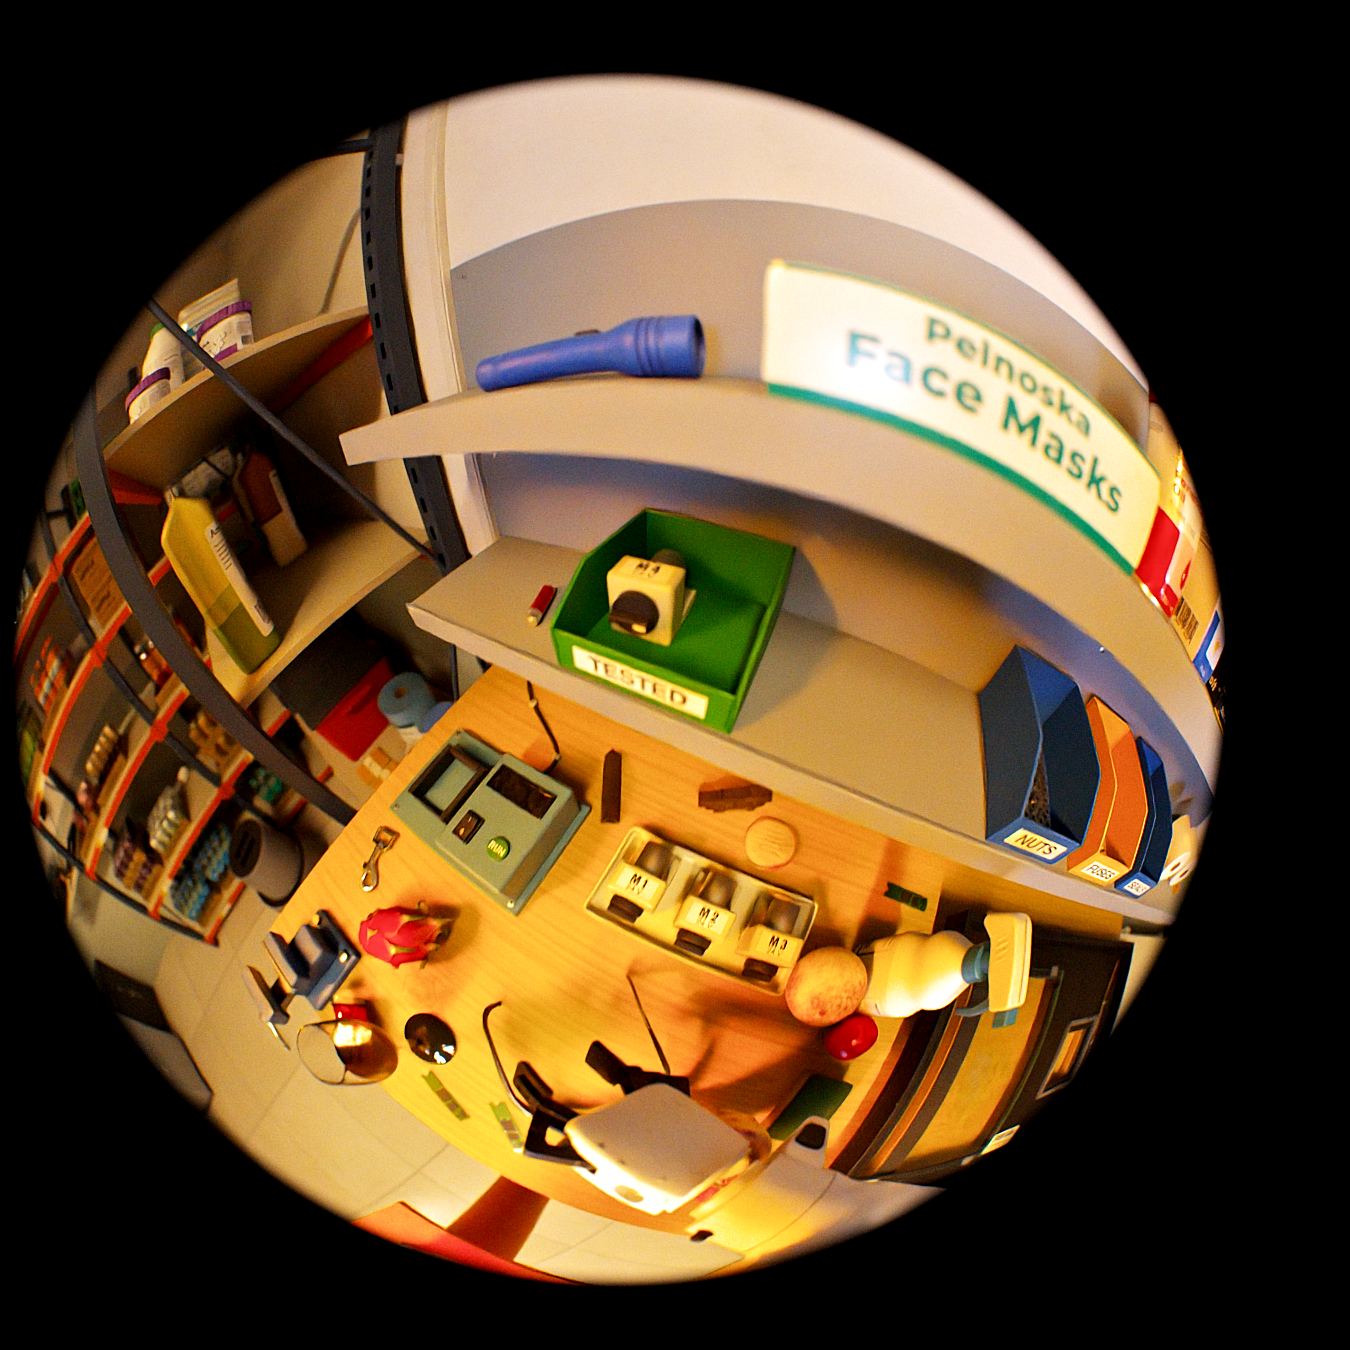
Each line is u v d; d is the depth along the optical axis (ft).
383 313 0.804
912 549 0.775
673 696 0.863
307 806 4.520
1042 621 0.594
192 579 0.770
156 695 2.027
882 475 0.320
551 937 1.205
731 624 1.098
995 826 0.554
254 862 2.633
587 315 0.742
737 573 1.125
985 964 0.404
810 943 1.099
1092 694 0.525
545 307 0.756
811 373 0.333
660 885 1.149
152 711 2.012
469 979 1.072
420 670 4.003
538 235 0.542
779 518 0.954
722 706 0.800
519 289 0.722
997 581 0.649
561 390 0.444
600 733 1.823
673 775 1.652
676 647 1.044
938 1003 0.483
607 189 0.382
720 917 1.055
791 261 0.411
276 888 2.849
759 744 0.840
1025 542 0.241
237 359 0.461
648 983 1.074
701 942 1.027
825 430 0.323
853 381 0.311
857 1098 0.564
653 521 1.150
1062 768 0.545
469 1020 0.953
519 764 1.434
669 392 0.384
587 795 1.610
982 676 0.835
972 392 0.217
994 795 0.609
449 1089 0.719
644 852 1.274
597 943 1.188
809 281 0.233
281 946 0.839
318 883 1.270
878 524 0.794
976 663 0.828
